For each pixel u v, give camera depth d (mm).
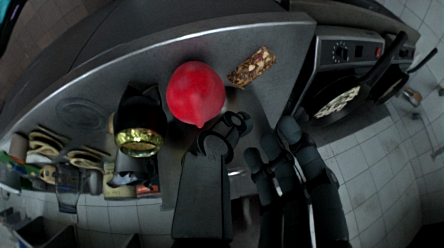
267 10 268
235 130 81
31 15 299
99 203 598
